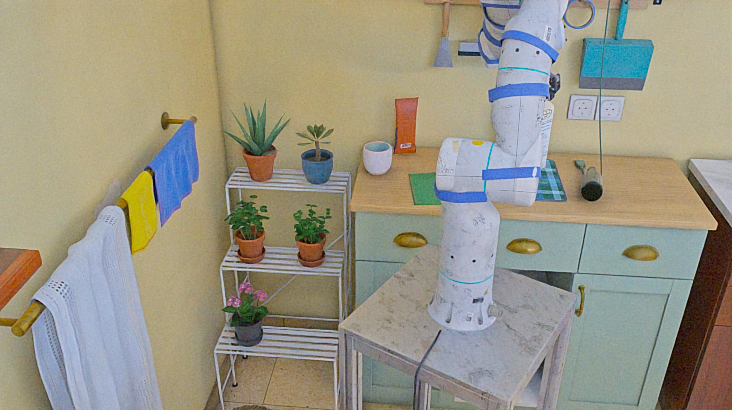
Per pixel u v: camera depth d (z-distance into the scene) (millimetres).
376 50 2164
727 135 2188
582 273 2012
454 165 1349
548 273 2401
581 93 2167
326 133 2247
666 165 2180
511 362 1423
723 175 2120
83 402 1237
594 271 2000
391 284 1661
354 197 1988
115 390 1347
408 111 2159
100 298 1308
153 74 1730
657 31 2050
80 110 1373
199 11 2050
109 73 1490
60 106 1297
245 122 2334
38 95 1222
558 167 2165
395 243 2020
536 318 1549
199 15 2052
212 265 2311
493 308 1516
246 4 2133
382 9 2099
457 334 1500
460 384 1382
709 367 2088
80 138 1379
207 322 2288
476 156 1341
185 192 1754
